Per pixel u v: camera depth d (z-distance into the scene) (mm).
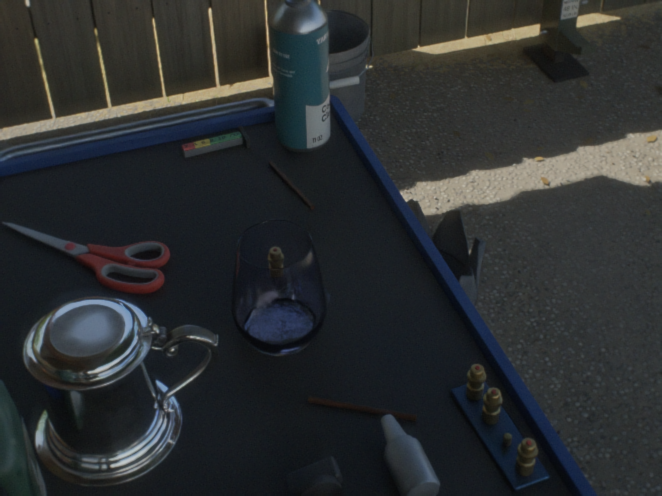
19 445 734
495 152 2592
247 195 1171
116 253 1081
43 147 1270
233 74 2770
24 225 1135
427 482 833
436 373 962
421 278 1062
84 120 2722
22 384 959
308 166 1211
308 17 1123
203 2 2607
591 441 1902
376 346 990
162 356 983
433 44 2931
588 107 2736
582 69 2856
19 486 734
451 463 884
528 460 850
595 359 2056
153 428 892
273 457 891
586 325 2128
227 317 1022
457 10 2886
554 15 2788
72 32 2540
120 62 2636
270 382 957
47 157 1213
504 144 2620
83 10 2513
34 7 2467
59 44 2548
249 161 1220
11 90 2583
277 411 930
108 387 821
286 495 861
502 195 2458
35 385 958
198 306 1035
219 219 1139
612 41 2999
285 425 918
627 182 2489
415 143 2624
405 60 2933
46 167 1216
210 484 871
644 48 2956
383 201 1159
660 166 2534
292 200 1163
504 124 2690
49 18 2497
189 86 2747
